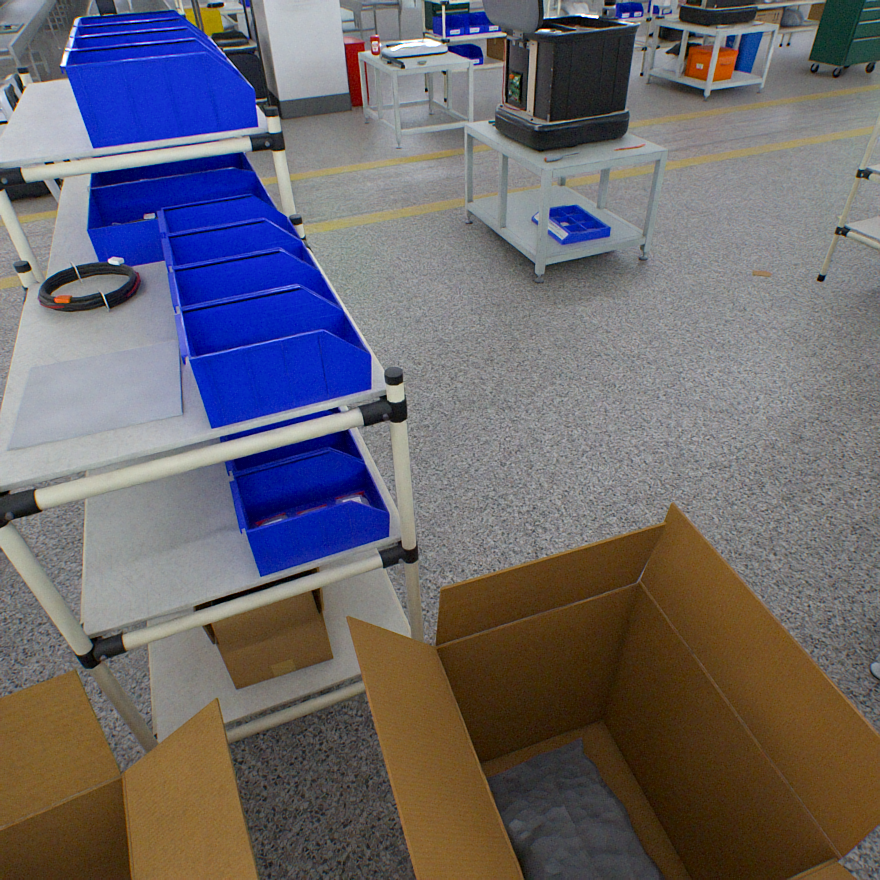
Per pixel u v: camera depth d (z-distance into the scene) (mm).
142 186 1678
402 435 1027
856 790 869
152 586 1149
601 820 1384
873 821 851
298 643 1396
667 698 1287
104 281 1334
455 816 895
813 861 967
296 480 1245
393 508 1294
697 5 6429
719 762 1156
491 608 1155
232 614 1129
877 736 824
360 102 6860
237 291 1143
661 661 1275
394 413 994
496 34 6663
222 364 883
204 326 995
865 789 855
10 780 1040
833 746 894
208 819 966
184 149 1370
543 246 3409
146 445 914
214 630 1265
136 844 1006
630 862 1317
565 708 1533
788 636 940
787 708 965
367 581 1640
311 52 6282
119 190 1664
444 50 5683
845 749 875
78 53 1401
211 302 985
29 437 932
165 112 1348
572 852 1331
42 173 1299
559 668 1400
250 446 934
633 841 1352
